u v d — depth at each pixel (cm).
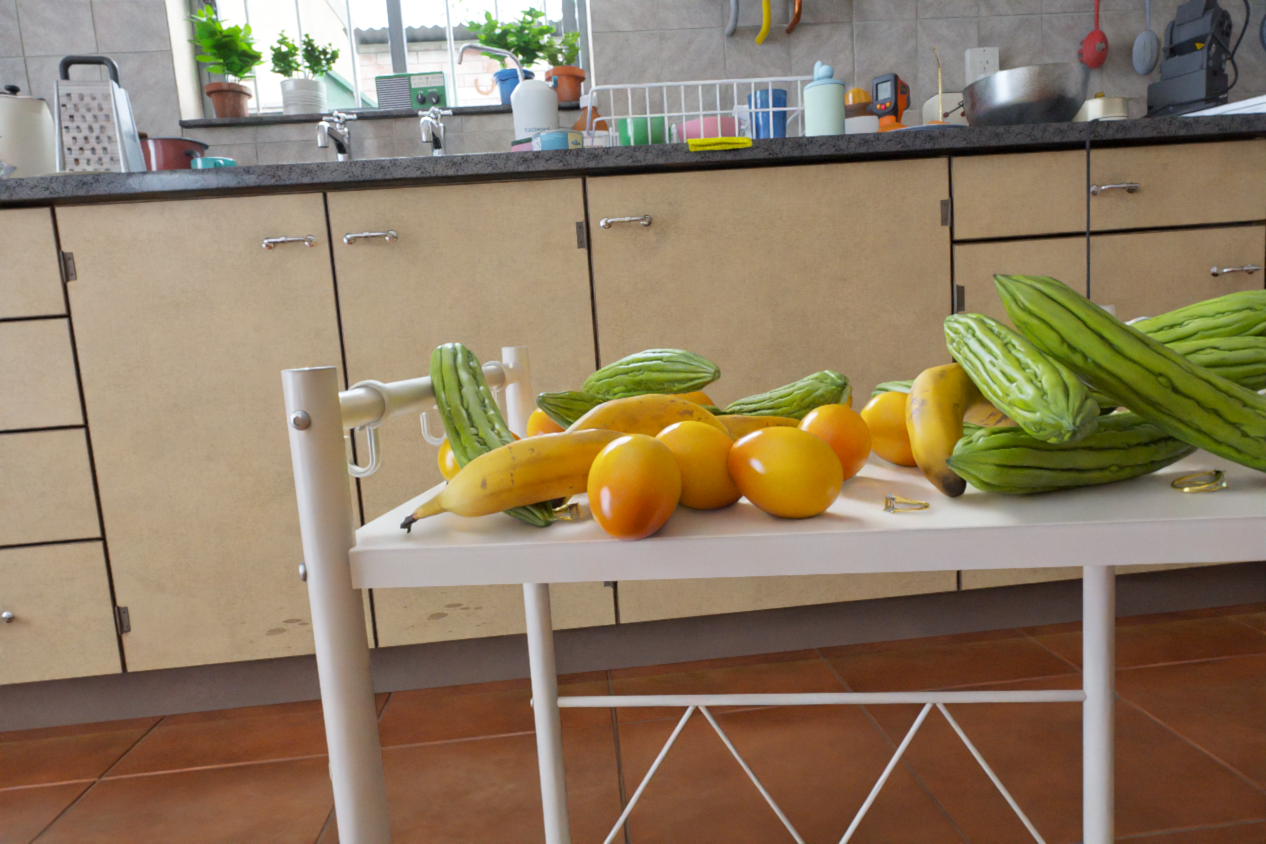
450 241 124.1
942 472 40.4
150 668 127.9
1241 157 133.4
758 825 94.5
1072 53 185.8
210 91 171.8
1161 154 132.1
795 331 130.4
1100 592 70.9
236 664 135.6
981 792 98.0
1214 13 141.3
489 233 124.5
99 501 124.9
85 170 132.7
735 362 130.2
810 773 104.6
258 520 126.6
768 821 95.2
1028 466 38.1
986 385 41.2
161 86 170.1
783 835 92.4
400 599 130.1
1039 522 35.1
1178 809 92.1
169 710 135.5
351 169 118.4
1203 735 106.9
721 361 130.0
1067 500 38.6
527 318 126.5
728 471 40.4
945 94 168.0
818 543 36.2
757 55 179.8
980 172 129.9
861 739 112.0
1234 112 135.1
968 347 45.4
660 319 128.3
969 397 45.7
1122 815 91.8
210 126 171.3
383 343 125.1
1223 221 134.4
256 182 117.5
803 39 180.2
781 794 100.4
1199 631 139.8
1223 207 134.1
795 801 98.7
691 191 126.4
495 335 126.4
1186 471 43.1
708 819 96.4
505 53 161.7
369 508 127.9
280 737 124.8
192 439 124.3
